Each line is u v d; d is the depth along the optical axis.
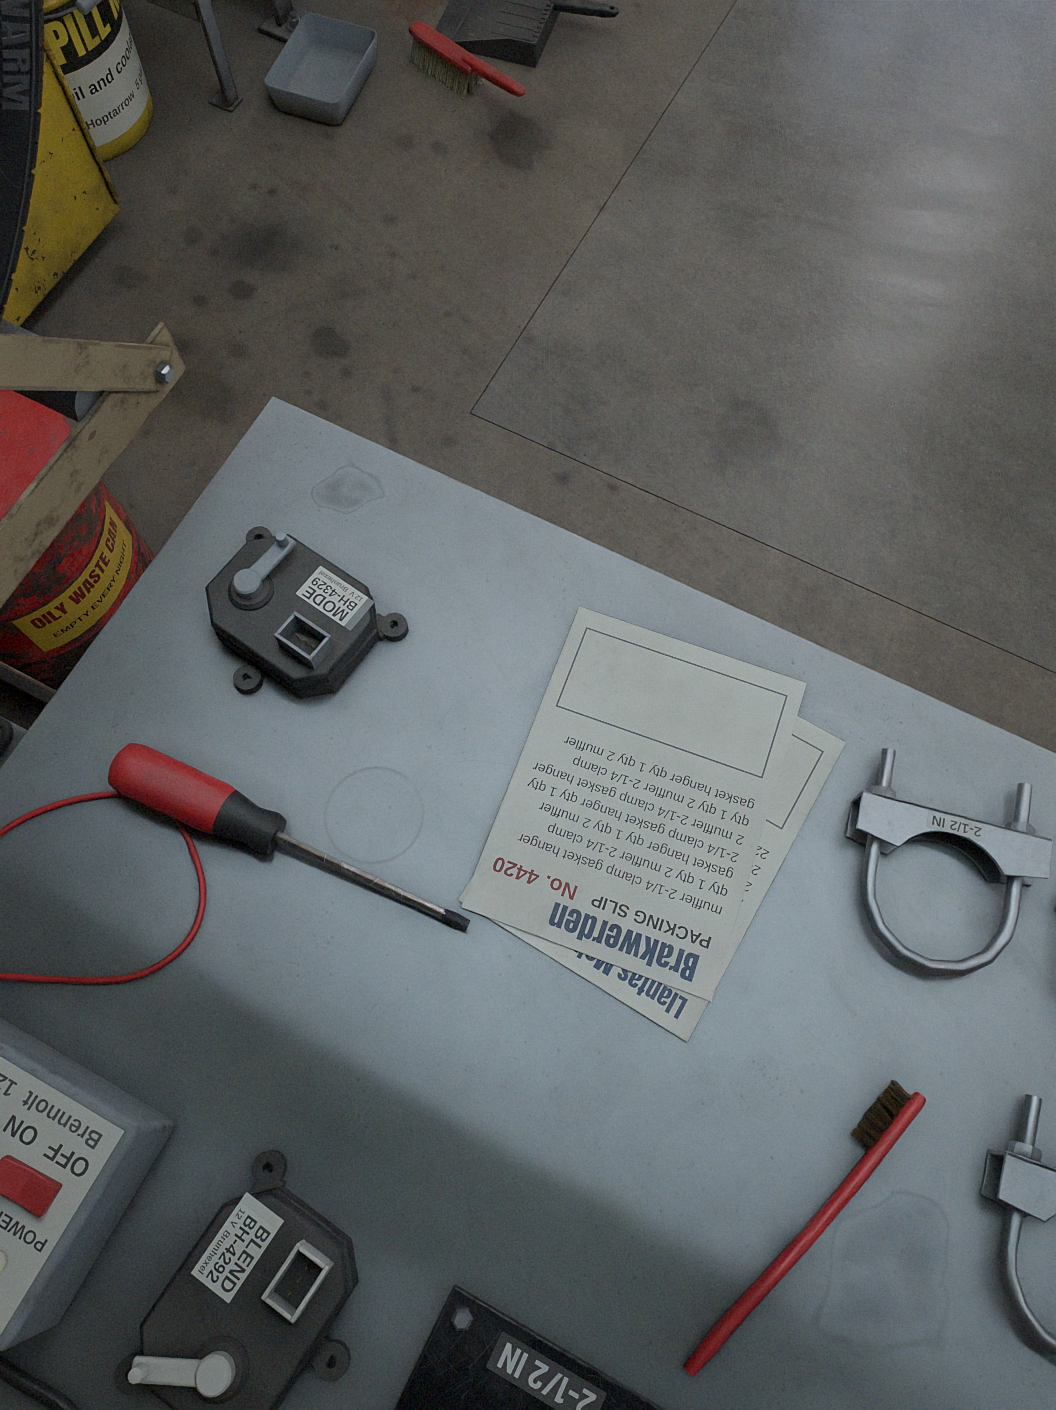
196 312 1.758
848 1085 0.524
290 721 0.590
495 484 1.644
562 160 1.885
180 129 1.904
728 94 1.947
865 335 1.753
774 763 0.581
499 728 0.590
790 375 1.722
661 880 0.558
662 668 0.601
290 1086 0.522
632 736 0.586
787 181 1.872
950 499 1.641
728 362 1.731
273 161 1.879
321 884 0.558
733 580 1.587
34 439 1.214
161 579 0.621
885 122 1.925
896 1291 0.492
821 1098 0.522
